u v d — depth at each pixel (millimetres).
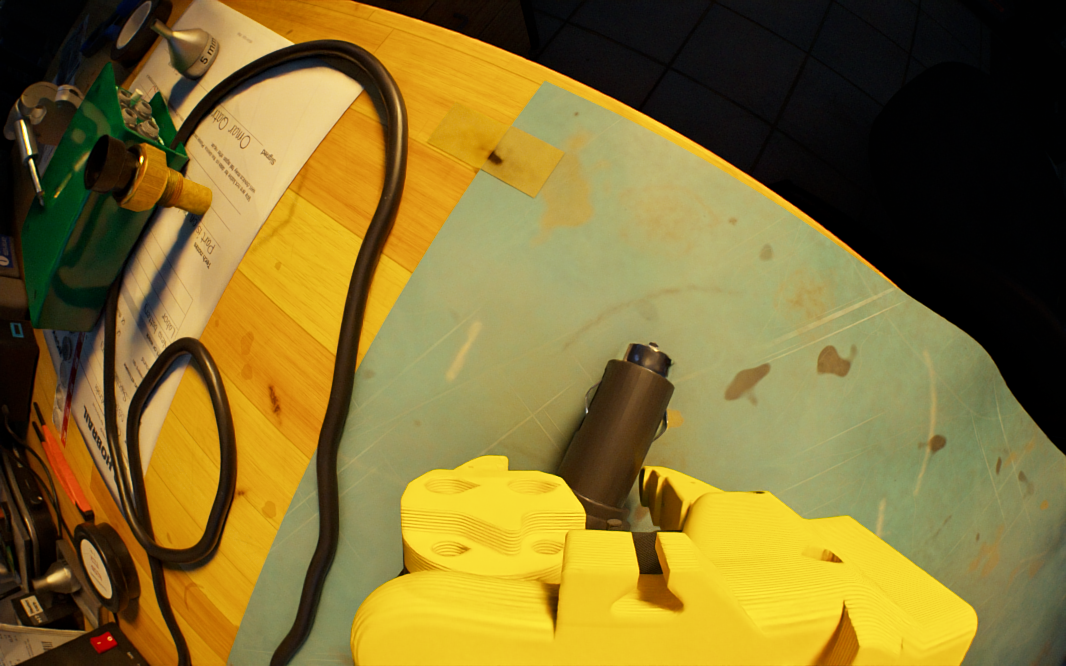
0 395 149
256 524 147
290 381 149
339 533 140
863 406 120
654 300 133
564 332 136
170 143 163
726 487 126
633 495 129
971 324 407
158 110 168
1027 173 377
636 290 134
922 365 115
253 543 147
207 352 151
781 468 124
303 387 148
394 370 141
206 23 176
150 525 154
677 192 134
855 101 894
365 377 142
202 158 164
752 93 930
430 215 146
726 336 129
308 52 154
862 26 900
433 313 141
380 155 151
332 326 148
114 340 164
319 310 149
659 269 133
